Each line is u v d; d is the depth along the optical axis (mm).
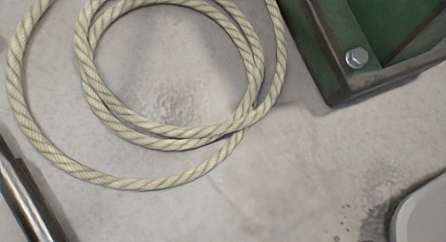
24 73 247
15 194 210
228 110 272
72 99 249
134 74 263
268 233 253
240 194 256
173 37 278
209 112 268
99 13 270
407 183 287
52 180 233
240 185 257
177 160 252
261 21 300
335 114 291
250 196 257
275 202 260
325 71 272
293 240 255
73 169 228
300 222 260
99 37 260
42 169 233
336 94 269
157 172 247
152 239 235
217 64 280
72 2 268
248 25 285
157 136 254
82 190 234
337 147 283
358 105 297
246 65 278
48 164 235
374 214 274
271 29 300
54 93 247
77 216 230
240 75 282
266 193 260
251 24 297
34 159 234
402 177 287
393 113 302
